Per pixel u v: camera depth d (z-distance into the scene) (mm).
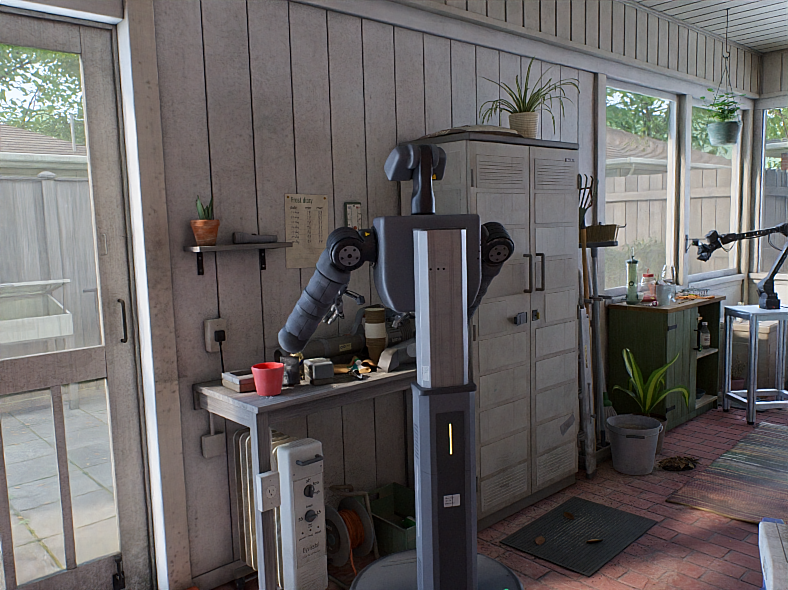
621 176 4485
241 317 2539
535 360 3094
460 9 3128
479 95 3370
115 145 2271
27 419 4864
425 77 3108
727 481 3384
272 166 2587
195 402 2413
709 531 2872
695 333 4290
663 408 4097
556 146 3095
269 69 2551
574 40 3778
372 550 2776
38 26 2090
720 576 2513
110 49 2240
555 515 3051
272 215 2602
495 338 2880
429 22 3068
